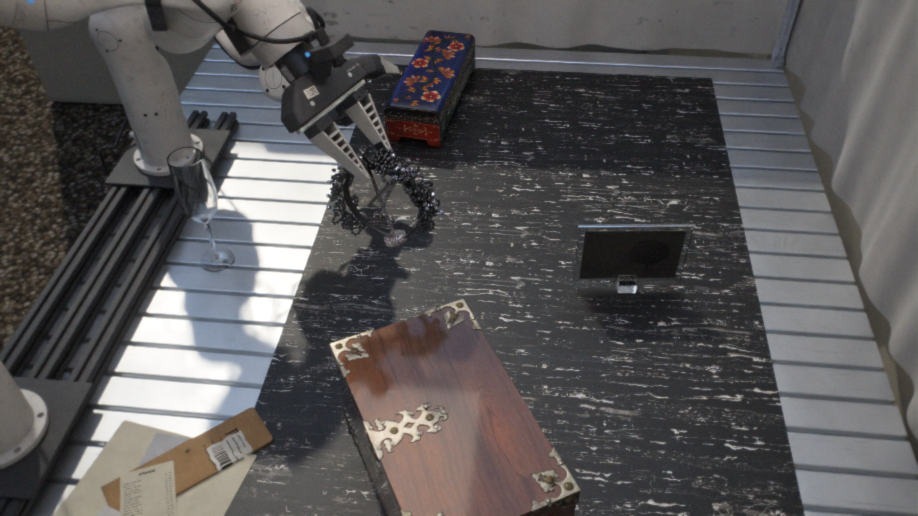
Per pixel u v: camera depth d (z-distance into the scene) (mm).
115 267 1298
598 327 1222
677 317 1234
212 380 1164
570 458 1059
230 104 1682
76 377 1132
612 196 1446
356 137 1589
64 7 757
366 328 1228
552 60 1791
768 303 1259
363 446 1001
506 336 1212
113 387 1155
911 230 1133
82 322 1213
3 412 997
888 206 1244
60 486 1041
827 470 1052
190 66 3052
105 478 1048
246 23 896
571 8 1763
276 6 896
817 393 1129
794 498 1012
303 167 1522
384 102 1678
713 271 1305
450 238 1371
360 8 1832
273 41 875
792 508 1003
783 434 1080
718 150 1540
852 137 1376
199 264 1341
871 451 1061
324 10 1846
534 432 898
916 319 1109
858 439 1074
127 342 1220
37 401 1082
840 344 1192
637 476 1038
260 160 1549
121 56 1292
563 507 858
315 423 1104
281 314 1252
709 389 1136
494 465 869
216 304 1269
